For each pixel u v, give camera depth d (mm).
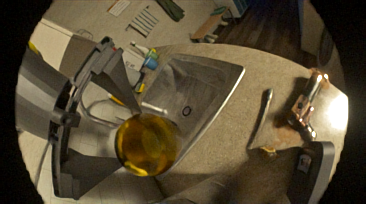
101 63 63
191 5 1126
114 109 575
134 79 741
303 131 93
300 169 59
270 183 107
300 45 463
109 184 186
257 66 214
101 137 323
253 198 115
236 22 1429
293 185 55
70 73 318
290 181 71
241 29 1300
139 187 249
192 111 540
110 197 150
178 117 596
